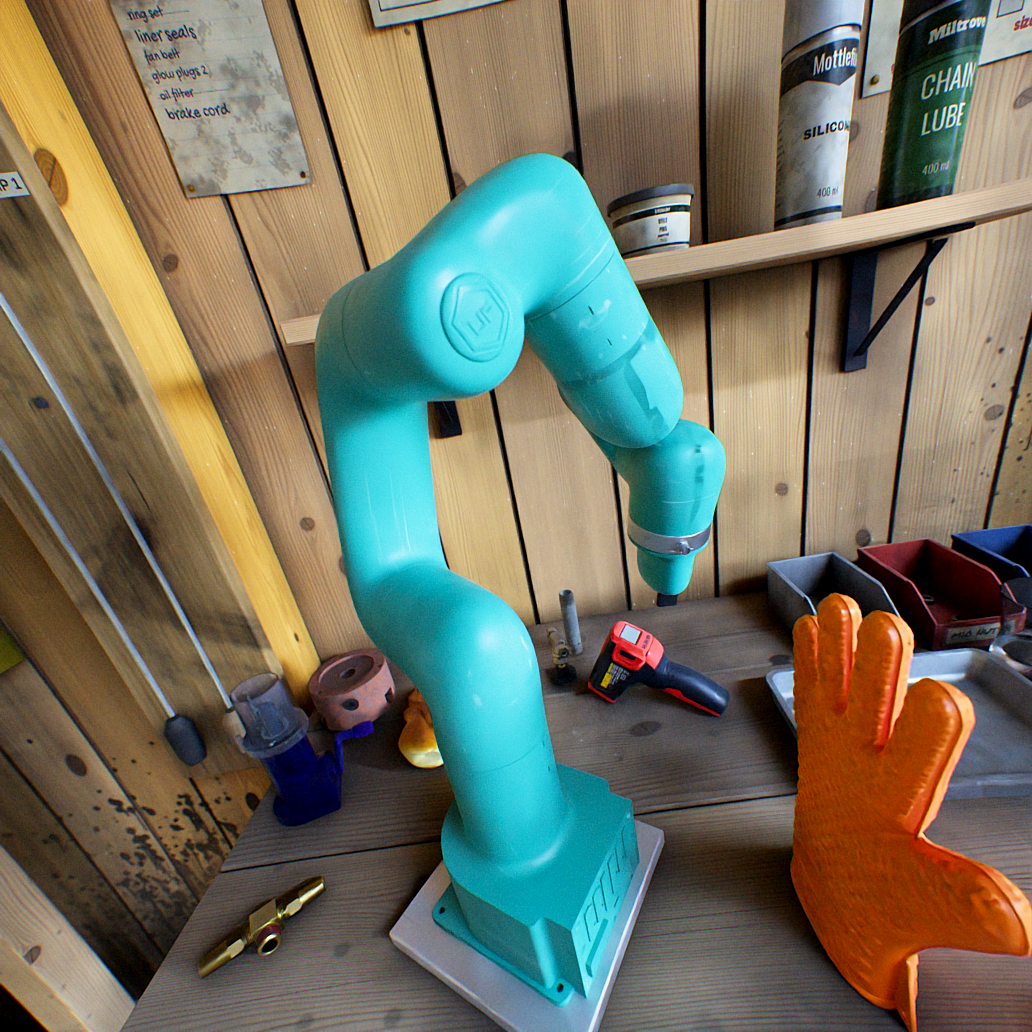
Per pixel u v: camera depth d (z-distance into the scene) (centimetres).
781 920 38.8
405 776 57.8
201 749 69.0
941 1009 33.5
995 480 76.5
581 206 27.2
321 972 40.8
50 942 84.9
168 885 107.6
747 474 74.9
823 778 33.7
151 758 94.1
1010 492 77.1
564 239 27.0
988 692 55.3
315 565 79.1
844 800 31.6
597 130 58.0
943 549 70.9
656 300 65.2
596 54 55.4
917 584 75.8
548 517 76.8
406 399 30.4
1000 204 47.5
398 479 37.2
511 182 25.4
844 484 75.8
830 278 64.7
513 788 33.5
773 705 58.8
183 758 67.8
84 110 56.8
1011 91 58.2
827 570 75.7
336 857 49.7
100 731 91.2
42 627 82.4
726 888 41.4
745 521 77.9
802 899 39.4
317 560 78.7
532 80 56.1
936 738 23.7
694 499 41.1
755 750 53.4
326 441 35.2
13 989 84.1
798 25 47.4
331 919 44.3
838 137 49.4
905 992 32.1
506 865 36.0
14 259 48.1
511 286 25.9
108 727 91.0
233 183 59.0
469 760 32.2
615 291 30.0
